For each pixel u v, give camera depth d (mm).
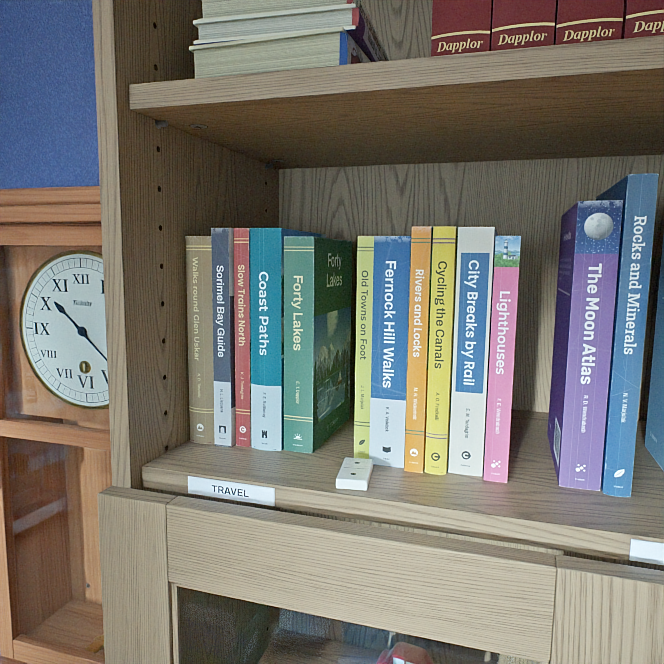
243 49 441
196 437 523
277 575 399
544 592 344
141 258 451
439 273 434
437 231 431
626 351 402
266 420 502
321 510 420
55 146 817
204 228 541
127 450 449
